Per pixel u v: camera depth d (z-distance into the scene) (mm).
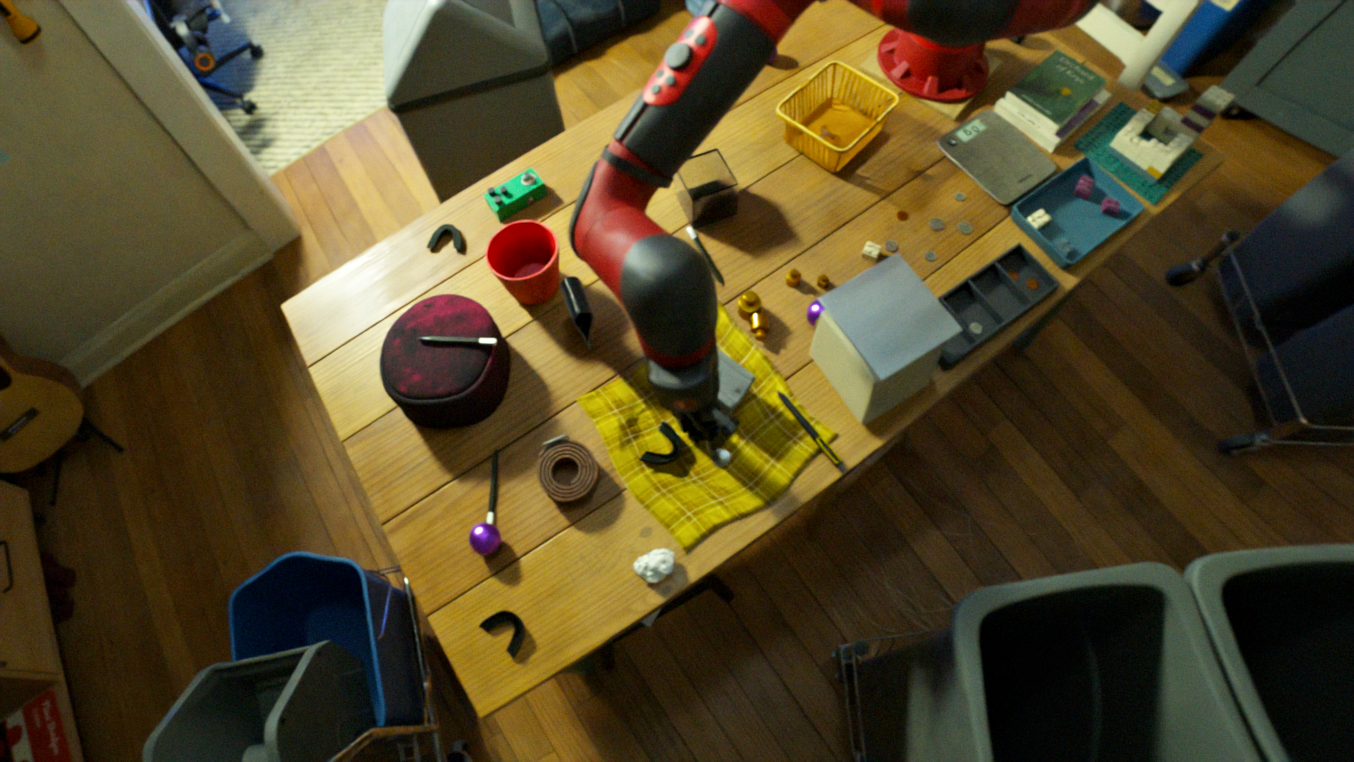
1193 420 1493
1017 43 1176
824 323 884
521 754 1472
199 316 2196
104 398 2126
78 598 1823
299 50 2746
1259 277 1388
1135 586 655
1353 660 707
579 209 769
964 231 1028
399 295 1161
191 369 2106
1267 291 1370
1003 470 1547
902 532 1536
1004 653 1032
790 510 899
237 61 2799
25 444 1848
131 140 1703
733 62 695
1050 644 885
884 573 1504
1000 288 973
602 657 1454
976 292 961
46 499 1995
